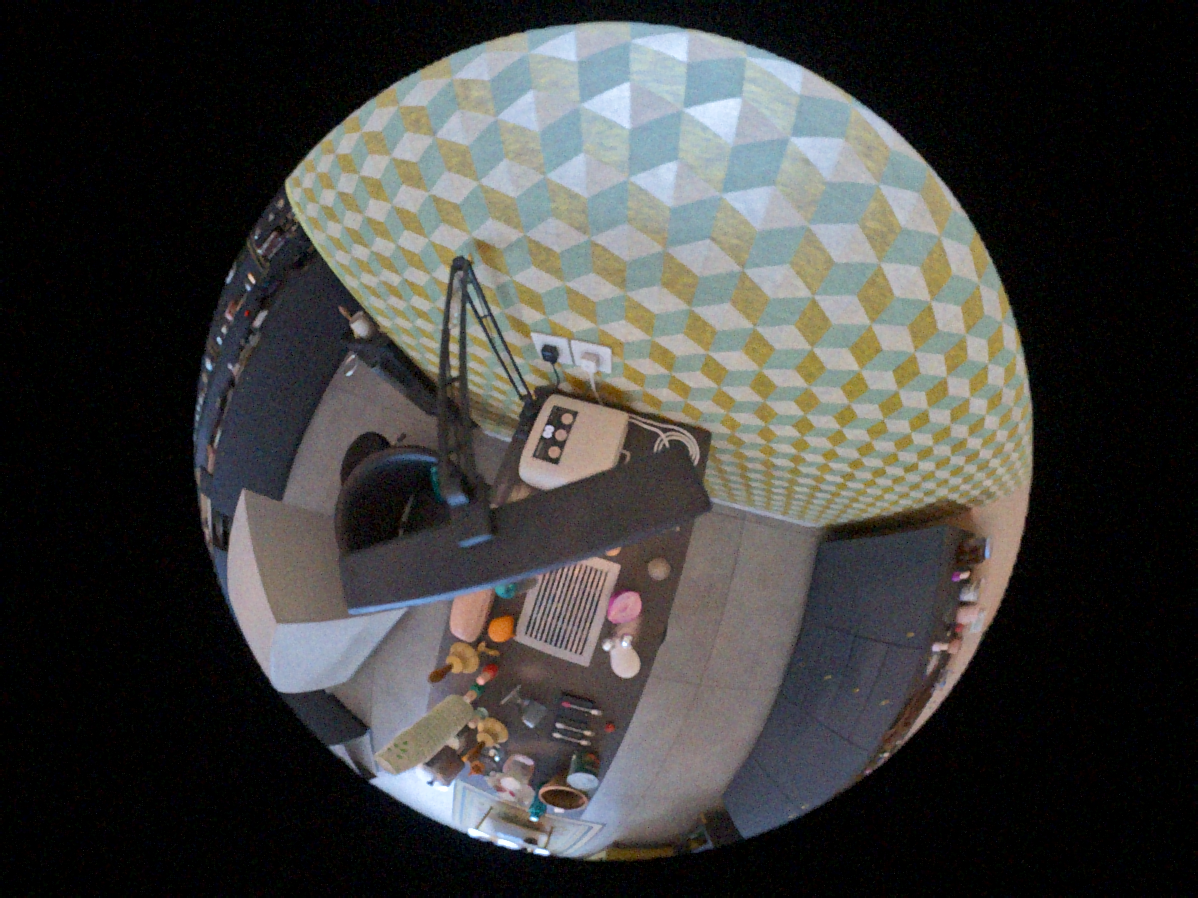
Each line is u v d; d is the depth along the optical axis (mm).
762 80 72
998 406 175
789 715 757
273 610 327
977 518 442
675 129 156
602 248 318
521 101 138
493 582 171
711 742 891
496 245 343
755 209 209
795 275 260
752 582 1219
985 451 272
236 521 395
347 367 1778
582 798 299
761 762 663
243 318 706
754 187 187
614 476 197
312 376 1499
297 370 1327
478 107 138
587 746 417
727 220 234
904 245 147
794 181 162
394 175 212
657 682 1053
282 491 1344
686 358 478
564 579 575
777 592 1191
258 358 897
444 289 460
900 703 279
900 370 292
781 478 841
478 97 124
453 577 171
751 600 1186
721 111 124
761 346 388
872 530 1077
